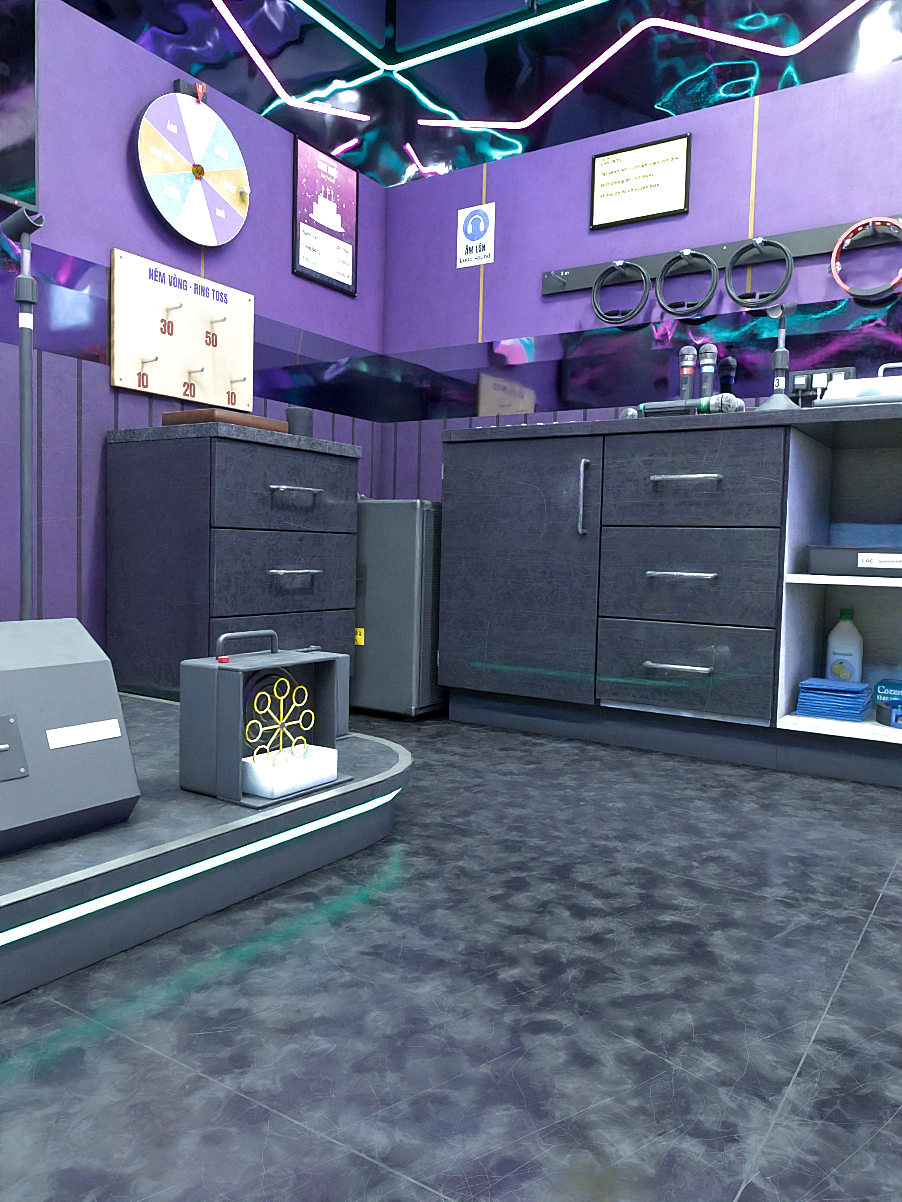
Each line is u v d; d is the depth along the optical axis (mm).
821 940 1197
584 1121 804
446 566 2571
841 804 1861
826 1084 870
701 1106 830
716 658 2154
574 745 2360
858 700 2107
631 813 1757
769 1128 801
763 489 2080
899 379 2176
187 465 2196
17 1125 778
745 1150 770
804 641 2305
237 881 1267
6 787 1088
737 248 2605
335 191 3065
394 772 1549
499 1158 752
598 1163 749
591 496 2317
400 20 3202
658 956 1137
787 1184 730
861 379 2224
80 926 1058
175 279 2517
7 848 1098
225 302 2674
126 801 1218
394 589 2607
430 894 1320
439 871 1415
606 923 1233
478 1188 716
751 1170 745
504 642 2475
